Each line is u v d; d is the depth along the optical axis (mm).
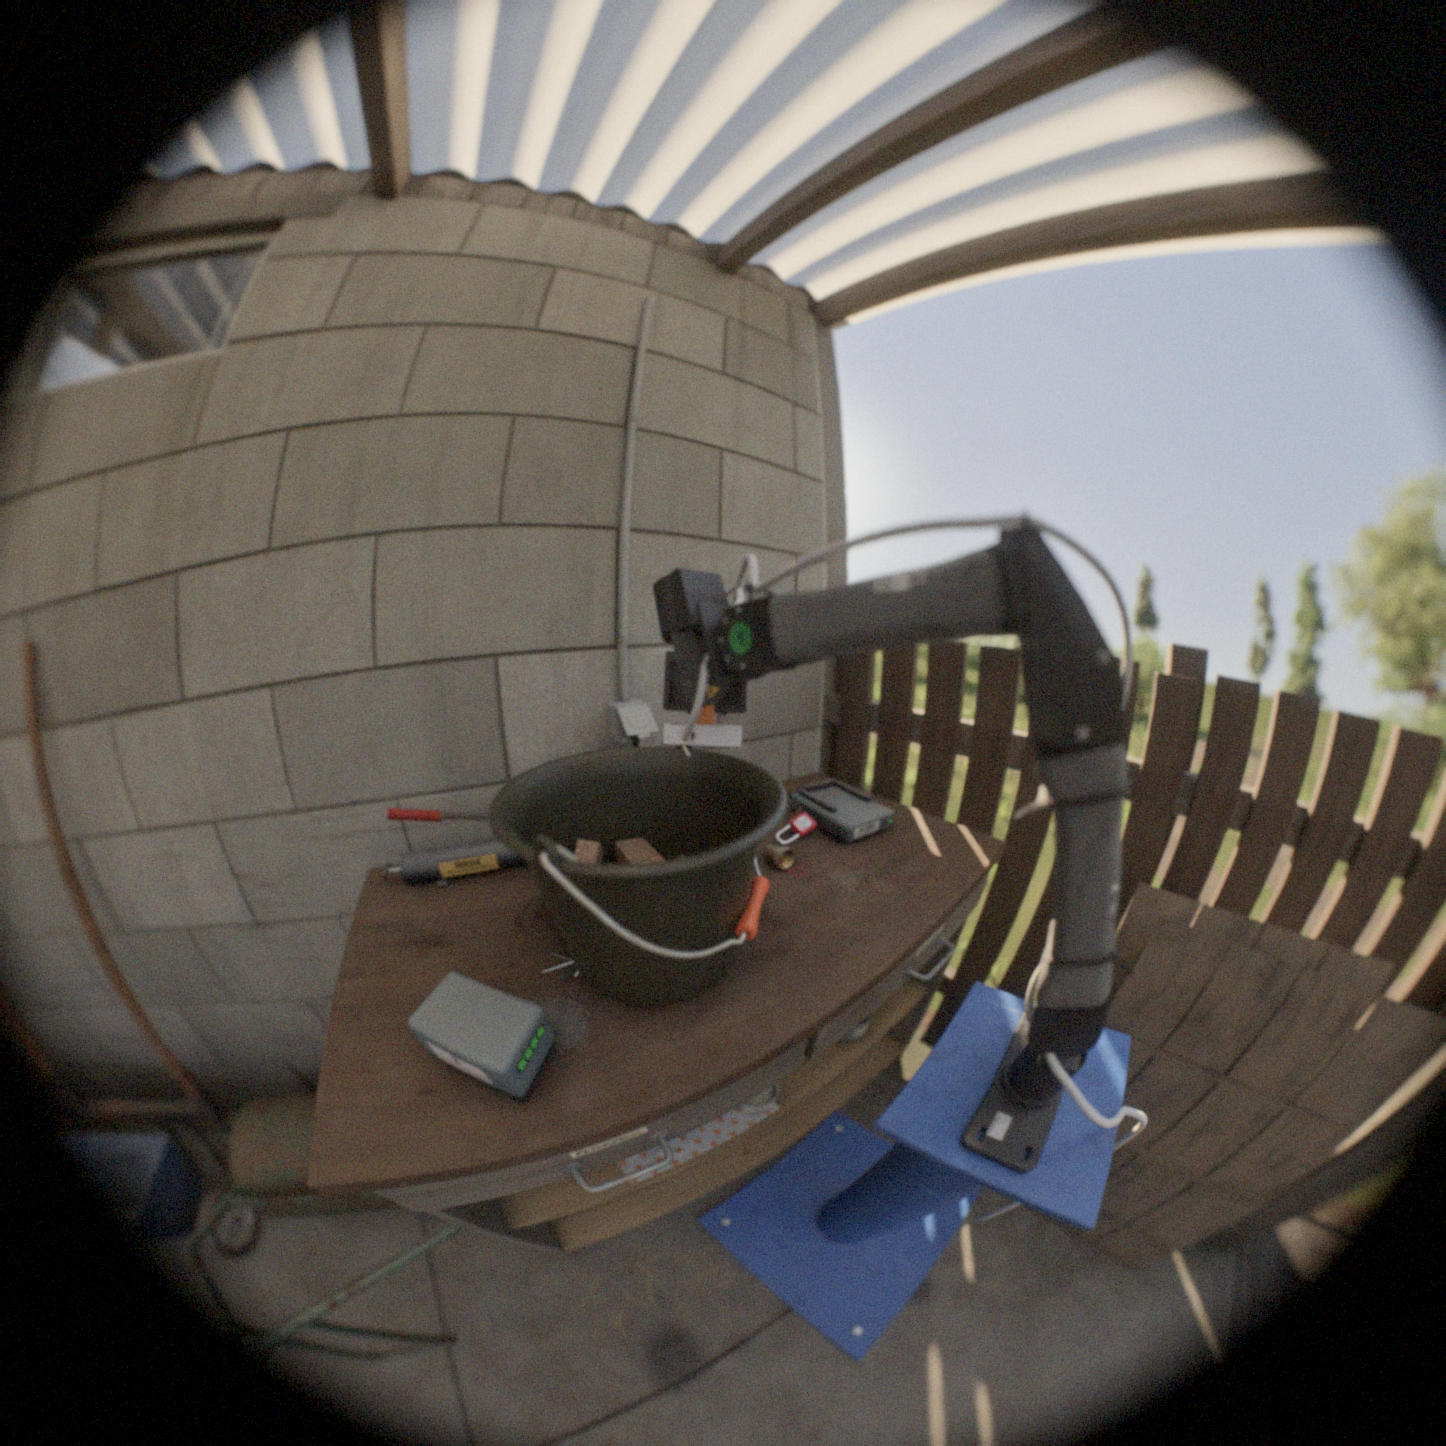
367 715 511
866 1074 788
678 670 381
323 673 440
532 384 546
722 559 903
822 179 297
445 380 436
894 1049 863
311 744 438
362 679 496
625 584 755
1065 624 152
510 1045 219
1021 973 664
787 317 838
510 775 710
